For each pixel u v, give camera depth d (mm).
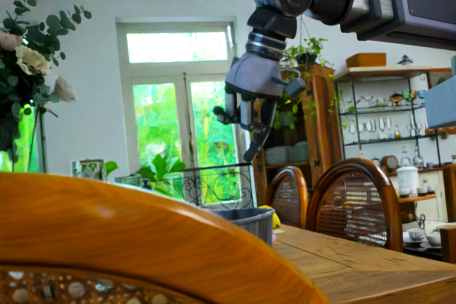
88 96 3821
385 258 707
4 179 175
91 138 3800
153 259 189
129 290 201
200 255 195
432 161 4668
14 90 1073
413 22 683
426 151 4658
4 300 185
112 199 184
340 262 715
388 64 4620
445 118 887
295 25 609
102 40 3888
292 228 1183
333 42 4473
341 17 646
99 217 180
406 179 2628
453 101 837
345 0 628
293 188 1591
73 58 3813
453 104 839
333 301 513
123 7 3958
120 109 3882
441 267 604
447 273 568
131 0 3981
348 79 4318
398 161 4559
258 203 3806
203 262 196
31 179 179
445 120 889
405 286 537
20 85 1094
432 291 542
